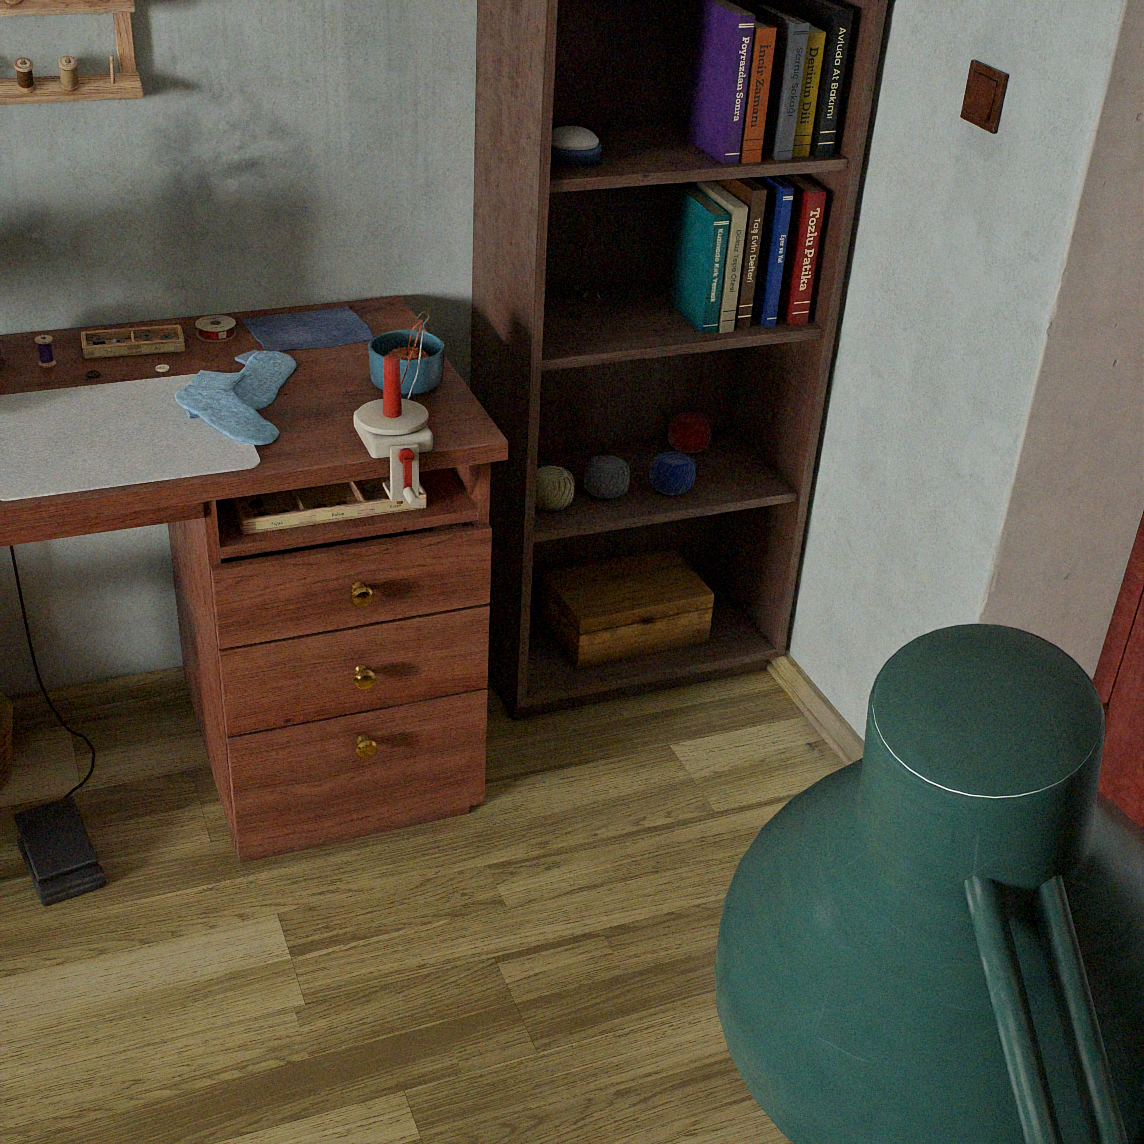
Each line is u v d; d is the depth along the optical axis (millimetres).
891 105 2322
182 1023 2168
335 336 2390
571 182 2238
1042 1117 322
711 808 2620
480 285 2540
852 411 2569
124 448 2041
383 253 2511
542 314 2323
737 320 2514
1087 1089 329
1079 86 1927
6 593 2583
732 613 2997
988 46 2083
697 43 2356
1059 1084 349
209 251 2400
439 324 2619
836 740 2775
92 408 2135
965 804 313
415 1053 2145
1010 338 2140
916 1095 355
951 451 2319
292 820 2371
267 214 2403
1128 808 2471
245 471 2012
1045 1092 324
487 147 2394
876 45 2291
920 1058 352
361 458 2059
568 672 2802
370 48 2325
